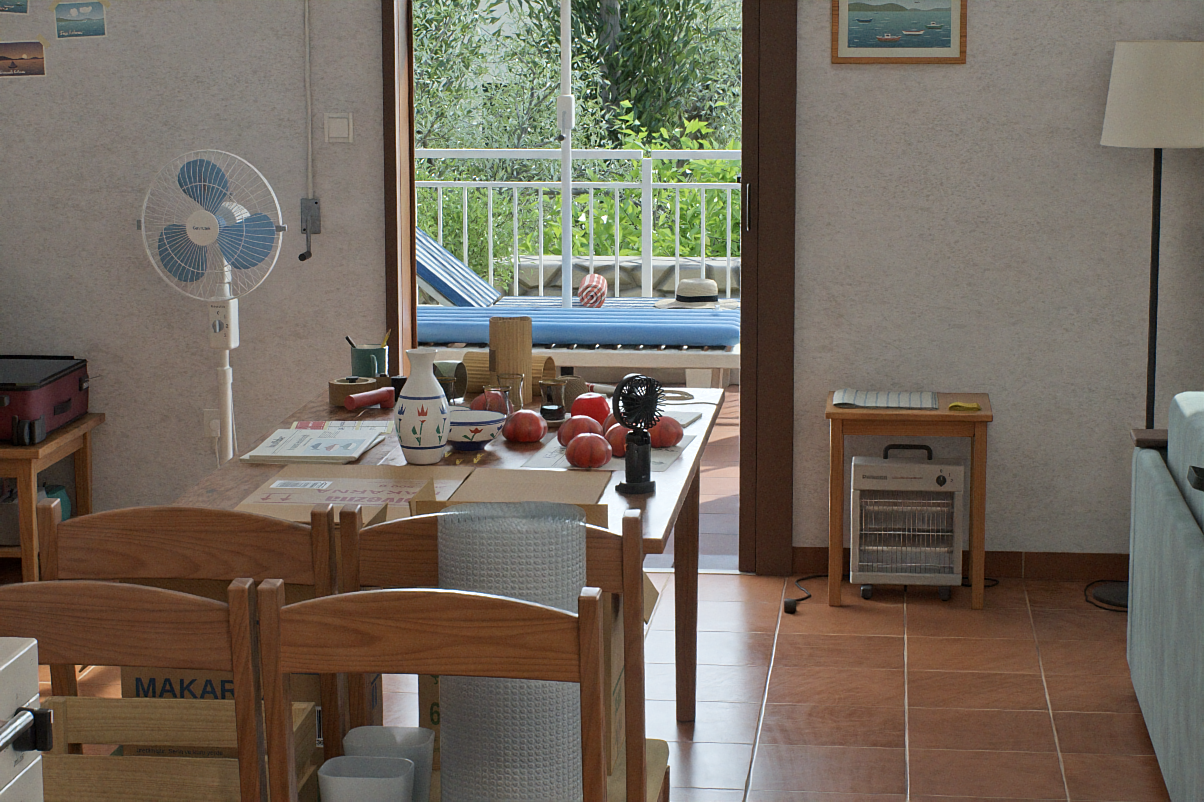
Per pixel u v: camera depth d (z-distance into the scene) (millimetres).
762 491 7379
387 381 5775
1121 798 5409
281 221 7099
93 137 7486
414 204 7556
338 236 7452
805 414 7382
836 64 7222
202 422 7581
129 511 3809
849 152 7255
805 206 7292
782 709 6070
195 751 4079
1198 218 7178
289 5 7365
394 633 3289
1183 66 6802
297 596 4019
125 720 3864
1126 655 6539
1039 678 6329
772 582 7332
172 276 7524
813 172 7275
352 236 7447
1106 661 6483
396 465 5031
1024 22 7148
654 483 4770
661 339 9580
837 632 6775
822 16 7206
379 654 3298
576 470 4976
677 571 5917
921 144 7230
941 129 7218
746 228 7276
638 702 3816
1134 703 6111
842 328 7333
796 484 7416
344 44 7364
